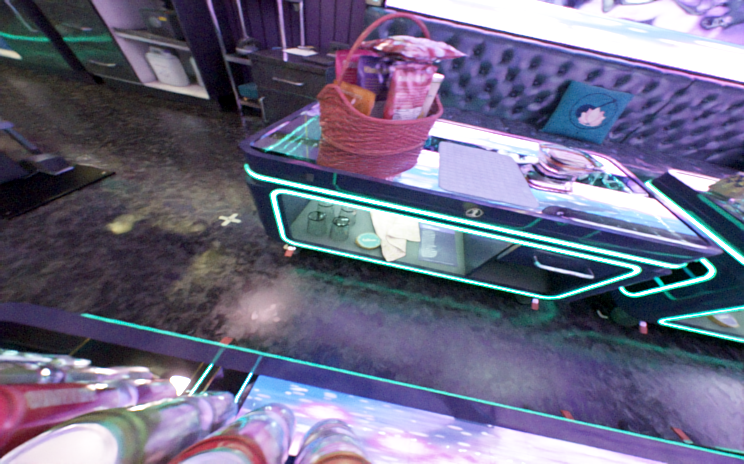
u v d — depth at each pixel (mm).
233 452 130
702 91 1518
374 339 806
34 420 139
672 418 771
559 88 1642
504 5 1452
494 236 627
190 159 1409
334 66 1370
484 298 1004
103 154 1313
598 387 807
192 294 821
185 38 1540
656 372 880
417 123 623
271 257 986
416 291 976
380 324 848
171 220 1046
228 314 791
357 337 802
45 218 952
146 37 1553
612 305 1089
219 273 895
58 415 152
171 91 1934
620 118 1721
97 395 185
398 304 919
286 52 1451
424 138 732
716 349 1000
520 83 1651
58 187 1070
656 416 768
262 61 1299
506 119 1782
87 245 894
